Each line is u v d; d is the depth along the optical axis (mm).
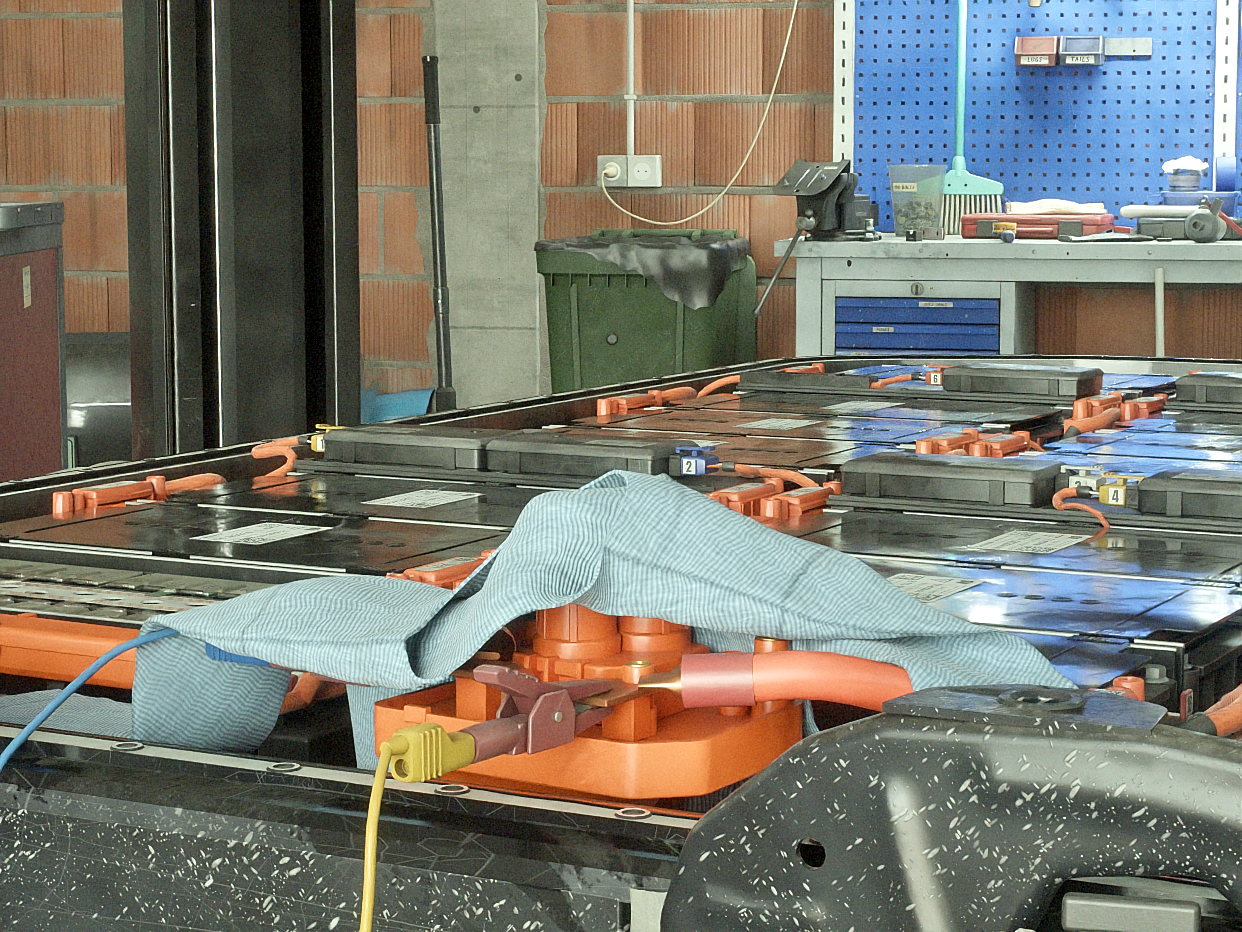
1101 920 740
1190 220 6372
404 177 7537
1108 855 759
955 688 810
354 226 3439
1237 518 1599
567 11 7372
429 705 1025
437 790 931
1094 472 1897
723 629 988
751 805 813
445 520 1655
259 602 1041
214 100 3337
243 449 2014
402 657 977
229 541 1565
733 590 982
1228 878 743
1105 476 1651
